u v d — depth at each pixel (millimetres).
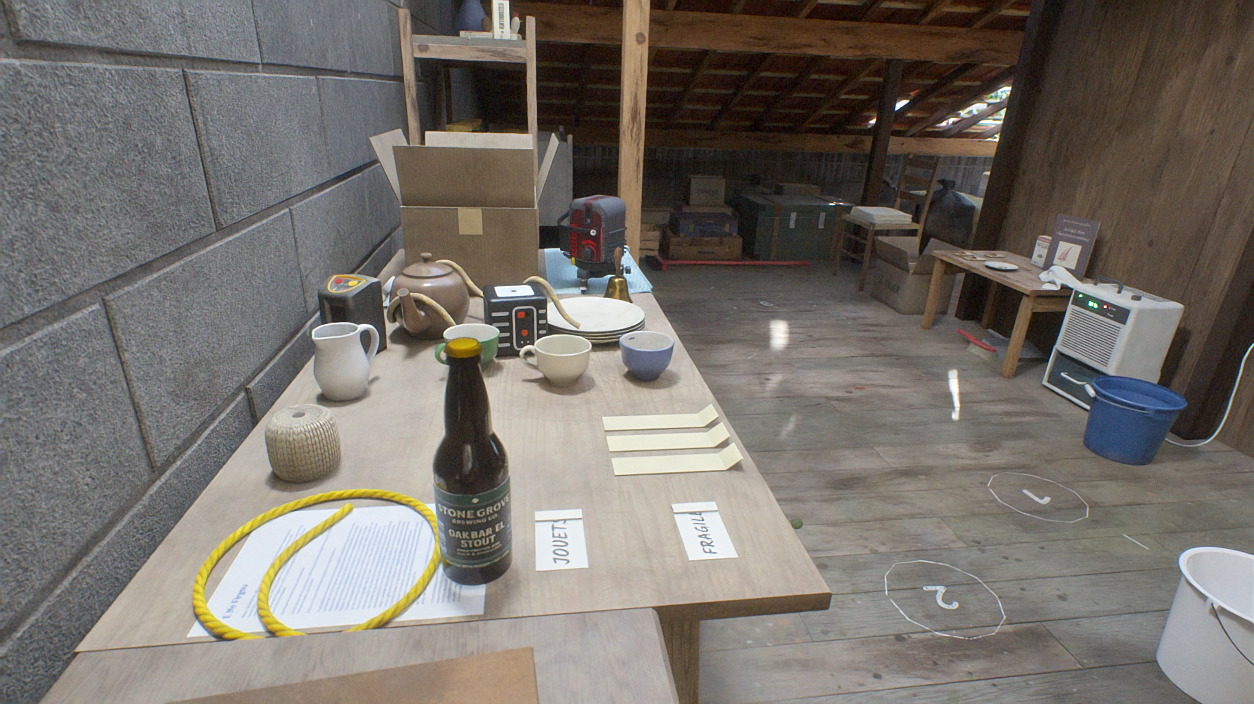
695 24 4244
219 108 809
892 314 3896
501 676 425
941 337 3541
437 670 428
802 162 6568
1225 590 1491
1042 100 3361
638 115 1983
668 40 4259
